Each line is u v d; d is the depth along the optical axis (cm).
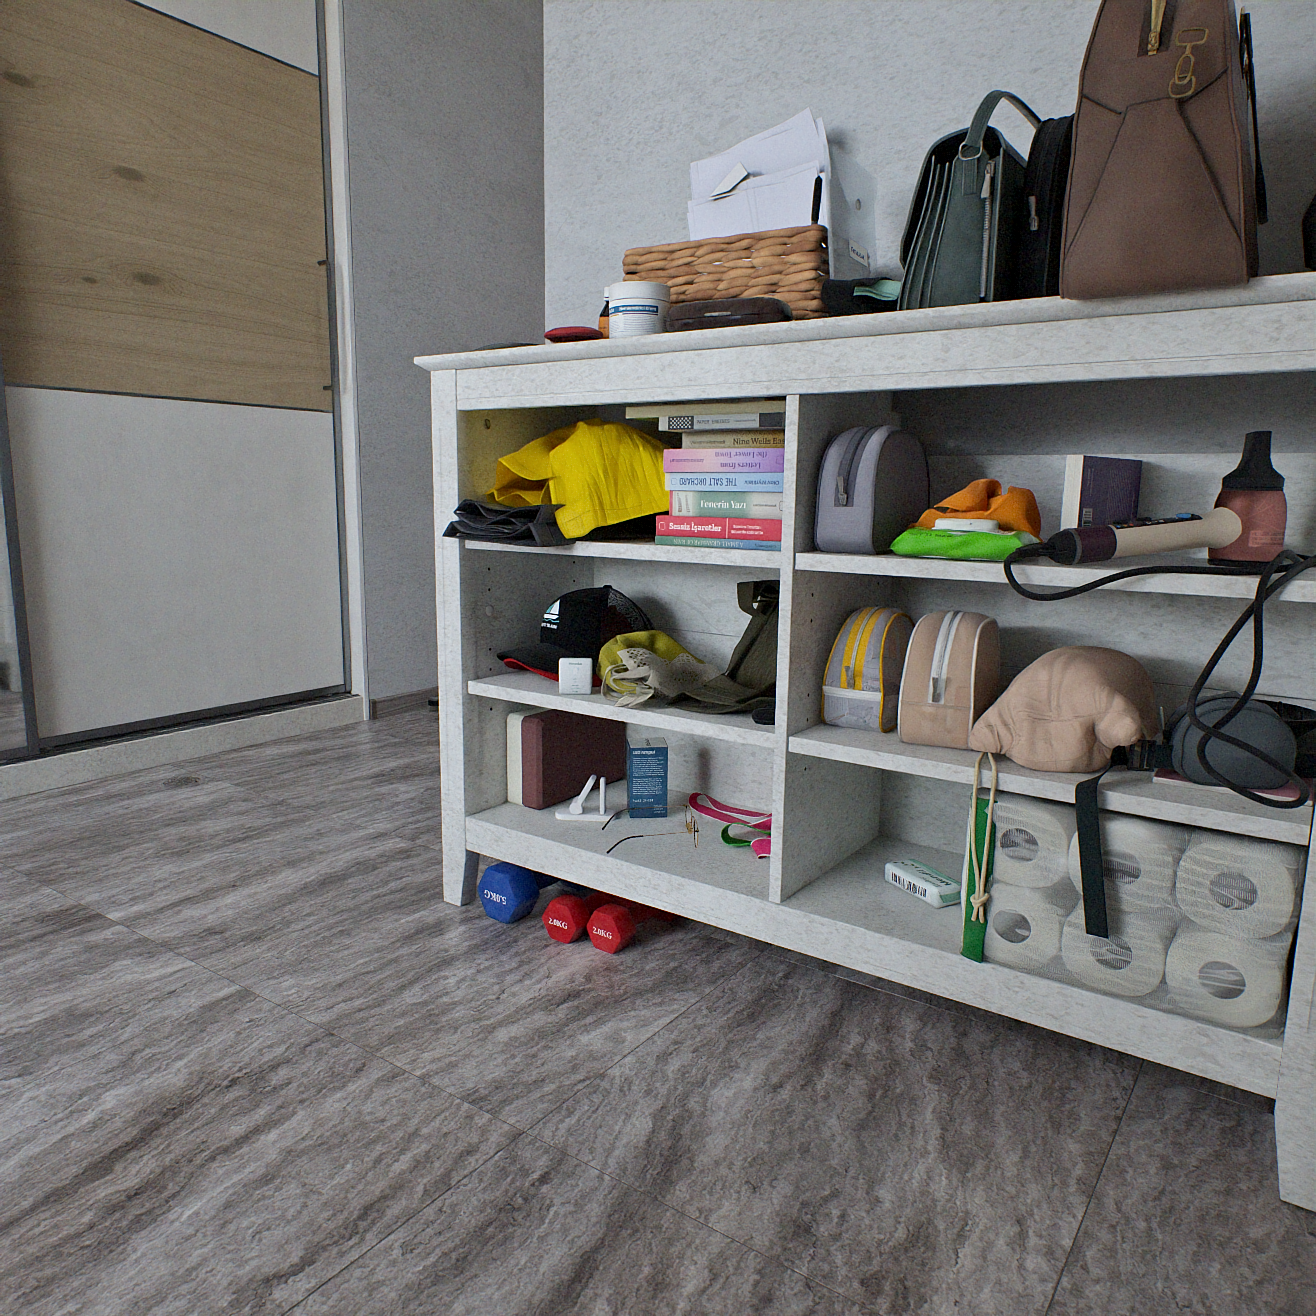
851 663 120.6
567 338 129.7
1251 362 86.6
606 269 167.9
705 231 147.2
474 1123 103.9
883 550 116.2
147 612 232.6
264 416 251.6
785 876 123.4
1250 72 87.4
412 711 293.7
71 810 201.0
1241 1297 82.7
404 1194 93.4
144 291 223.9
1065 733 103.1
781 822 121.3
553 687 146.8
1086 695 102.1
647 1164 98.0
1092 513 111.2
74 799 207.9
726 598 158.1
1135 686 109.0
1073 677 104.9
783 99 145.6
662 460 137.0
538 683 149.6
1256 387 116.6
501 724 158.3
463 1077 112.0
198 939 145.0
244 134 239.0
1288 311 84.6
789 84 144.8
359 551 273.3
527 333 317.6
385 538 280.1
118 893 160.7
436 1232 88.7
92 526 220.3
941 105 132.9
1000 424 134.0
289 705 266.5
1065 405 128.9
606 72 162.6
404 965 138.0
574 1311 80.4
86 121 210.2
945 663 112.8
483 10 288.1
